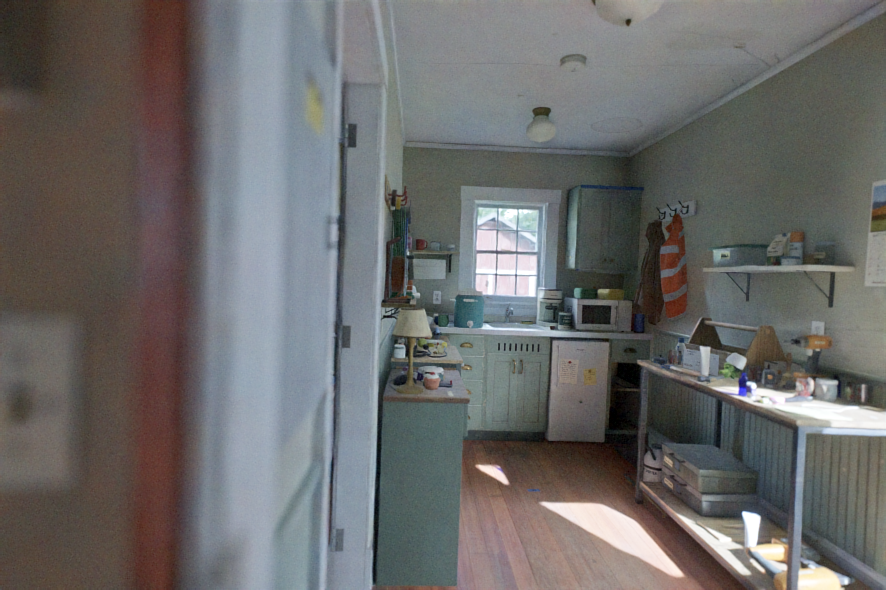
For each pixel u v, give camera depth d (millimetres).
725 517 2548
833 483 2254
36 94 341
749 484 2538
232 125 346
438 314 4071
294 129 568
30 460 344
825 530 2292
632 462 3583
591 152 4486
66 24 340
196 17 326
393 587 2092
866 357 2113
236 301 359
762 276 2743
